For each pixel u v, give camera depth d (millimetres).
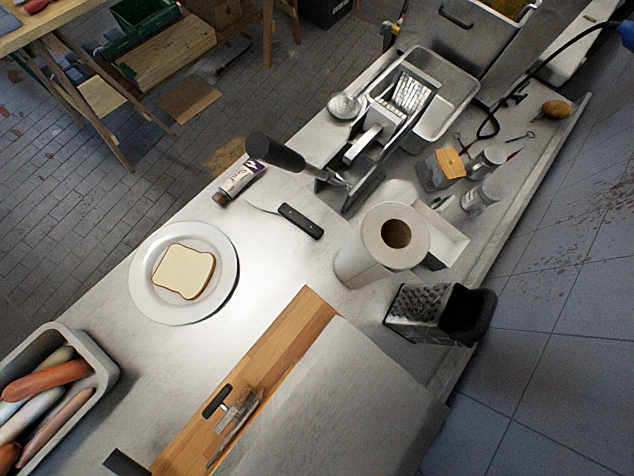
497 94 782
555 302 412
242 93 1810
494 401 381
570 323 365
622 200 440
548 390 326
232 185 557
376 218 313
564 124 830
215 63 1880
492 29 675
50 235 1414
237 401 353
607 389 274
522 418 329
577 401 290
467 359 468
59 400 446
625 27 463
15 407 416
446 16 701
